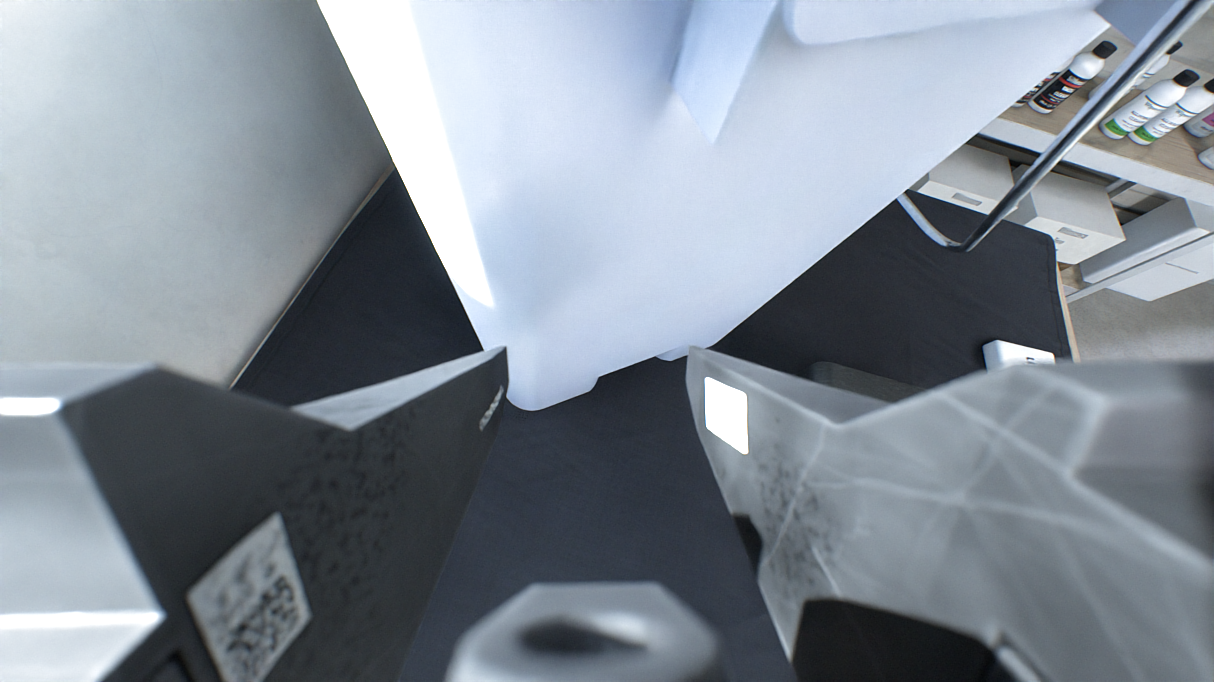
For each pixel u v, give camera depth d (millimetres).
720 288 220
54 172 199
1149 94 964
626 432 331
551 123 78
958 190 1249
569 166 91
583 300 162
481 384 86
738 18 60
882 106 119
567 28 63
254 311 333
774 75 90
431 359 334
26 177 191
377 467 55
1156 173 1026
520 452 314
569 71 70
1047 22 114
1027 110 1042
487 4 57
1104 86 92
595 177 97
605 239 126
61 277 214
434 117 74
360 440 51
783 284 267
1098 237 1266
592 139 86
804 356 382
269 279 338
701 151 105
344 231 369
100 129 210
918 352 401
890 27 56
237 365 334
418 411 63
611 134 87
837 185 157
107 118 212
